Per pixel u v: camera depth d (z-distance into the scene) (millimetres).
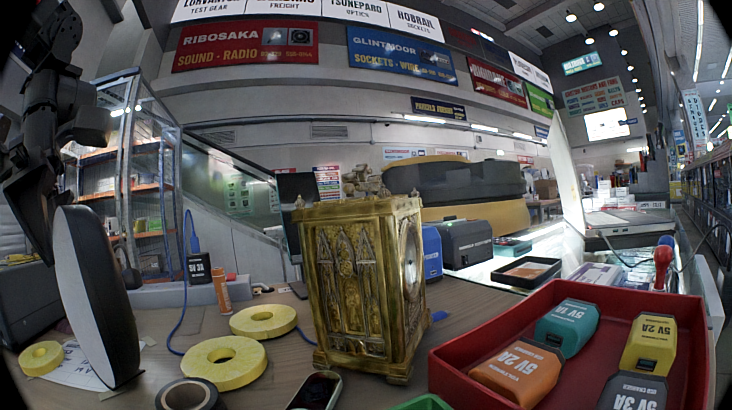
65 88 83
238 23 4314
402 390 141
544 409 86
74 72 91
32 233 55
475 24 7856
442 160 1312
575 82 8758
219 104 4377
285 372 167
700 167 1397
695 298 59
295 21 4918
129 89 946
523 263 367
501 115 8001
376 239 145
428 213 1265
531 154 8796
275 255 2699
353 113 5654
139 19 2429
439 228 423
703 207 1339
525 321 180
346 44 5570
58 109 83
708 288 76
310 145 5245
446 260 411
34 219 57
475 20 7893
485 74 7673
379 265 146
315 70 4910
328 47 5373
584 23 6441
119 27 2195
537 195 3065
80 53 935
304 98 5169
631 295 123
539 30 8212
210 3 3836
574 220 435
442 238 417
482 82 7556
